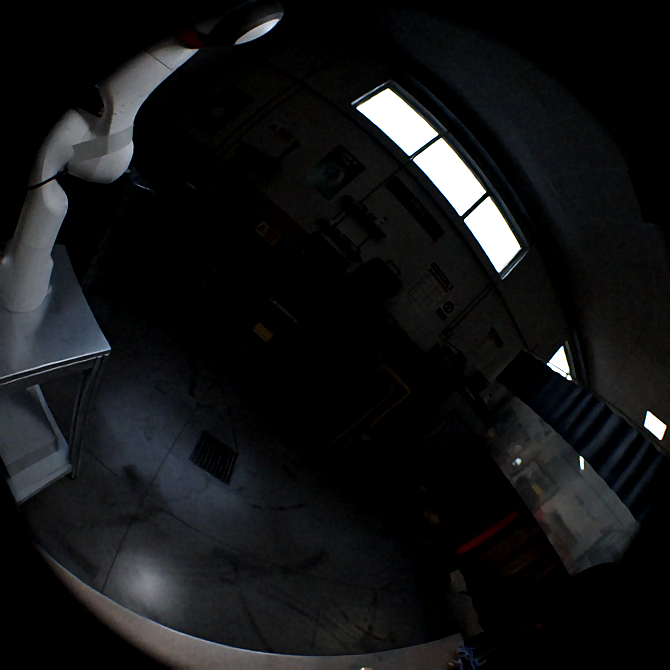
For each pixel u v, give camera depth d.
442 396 2.623
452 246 2.830
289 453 1.934
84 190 1.568
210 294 2.844
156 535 0.718
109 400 0.986
